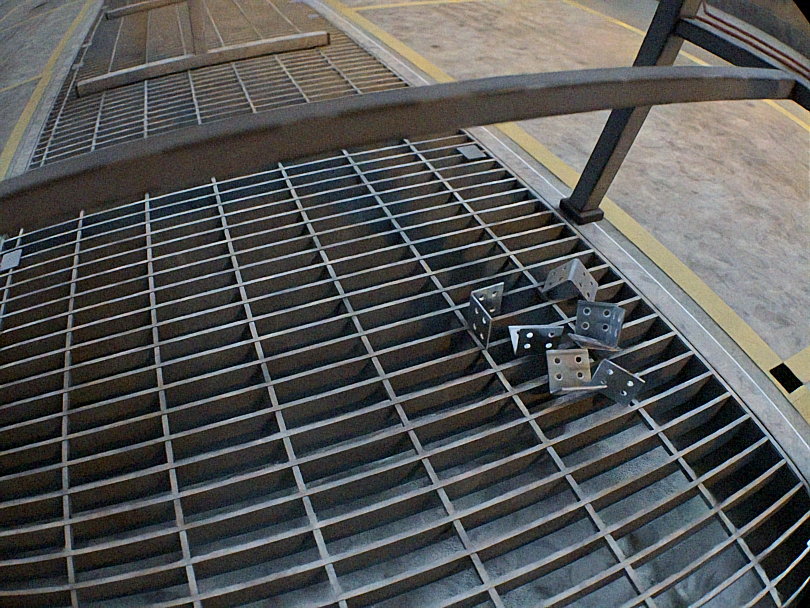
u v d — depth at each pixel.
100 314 0.606
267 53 1.237
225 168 0.250
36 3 2.700
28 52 1.588
